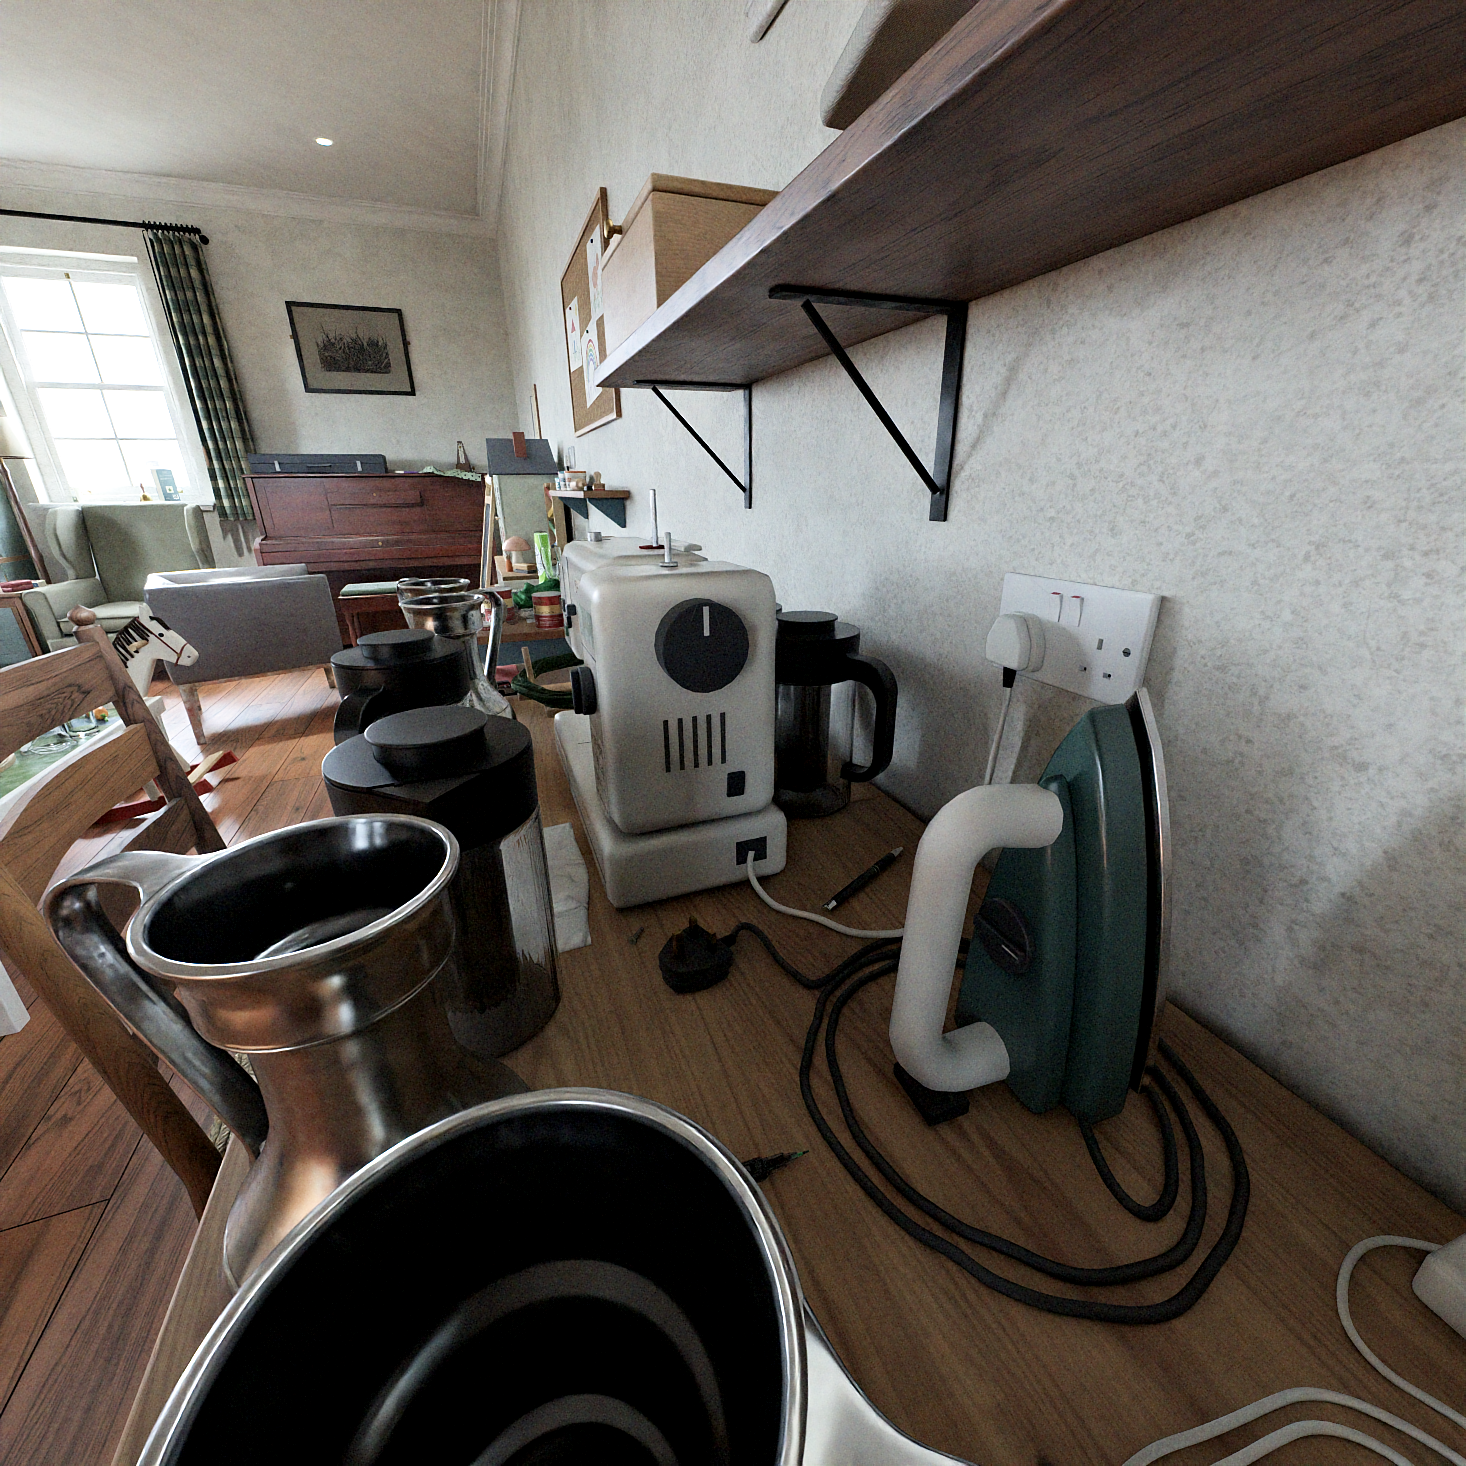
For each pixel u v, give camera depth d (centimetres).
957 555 63.8
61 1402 84.3
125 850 72.7
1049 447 52.1
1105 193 36.1
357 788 33.8
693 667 48.0
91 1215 106.2
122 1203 107.9
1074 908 34.3
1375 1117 37.7
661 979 49.1
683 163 115.7
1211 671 42.7
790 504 95.6
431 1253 12.7
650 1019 45.4
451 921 23.4
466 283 463.0
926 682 71.3
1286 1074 41.9
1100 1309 28.7
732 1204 11.8
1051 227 40.8
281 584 305.6
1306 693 37.9
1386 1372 26.7
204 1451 9.0
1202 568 42.3
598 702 51.5
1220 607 41.7
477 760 36.8
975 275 50.0
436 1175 12.7
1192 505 42.4
